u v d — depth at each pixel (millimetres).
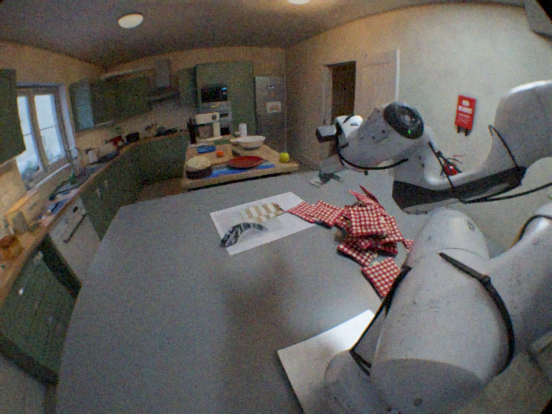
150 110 3168
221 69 2958
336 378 261
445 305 87
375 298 505
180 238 779
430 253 143
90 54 1553
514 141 111
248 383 329
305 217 869
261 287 573
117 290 524
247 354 393
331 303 510
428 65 1192
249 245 740
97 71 2138
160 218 914
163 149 3325
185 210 974
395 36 1355
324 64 2639
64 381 201
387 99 1604
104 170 1798
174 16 1469
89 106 1737
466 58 792
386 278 546
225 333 441
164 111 3434
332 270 618
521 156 108
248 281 594
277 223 858
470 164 1144
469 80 873
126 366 316
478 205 1131
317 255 682
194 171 1188
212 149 1892
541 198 503
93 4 605
